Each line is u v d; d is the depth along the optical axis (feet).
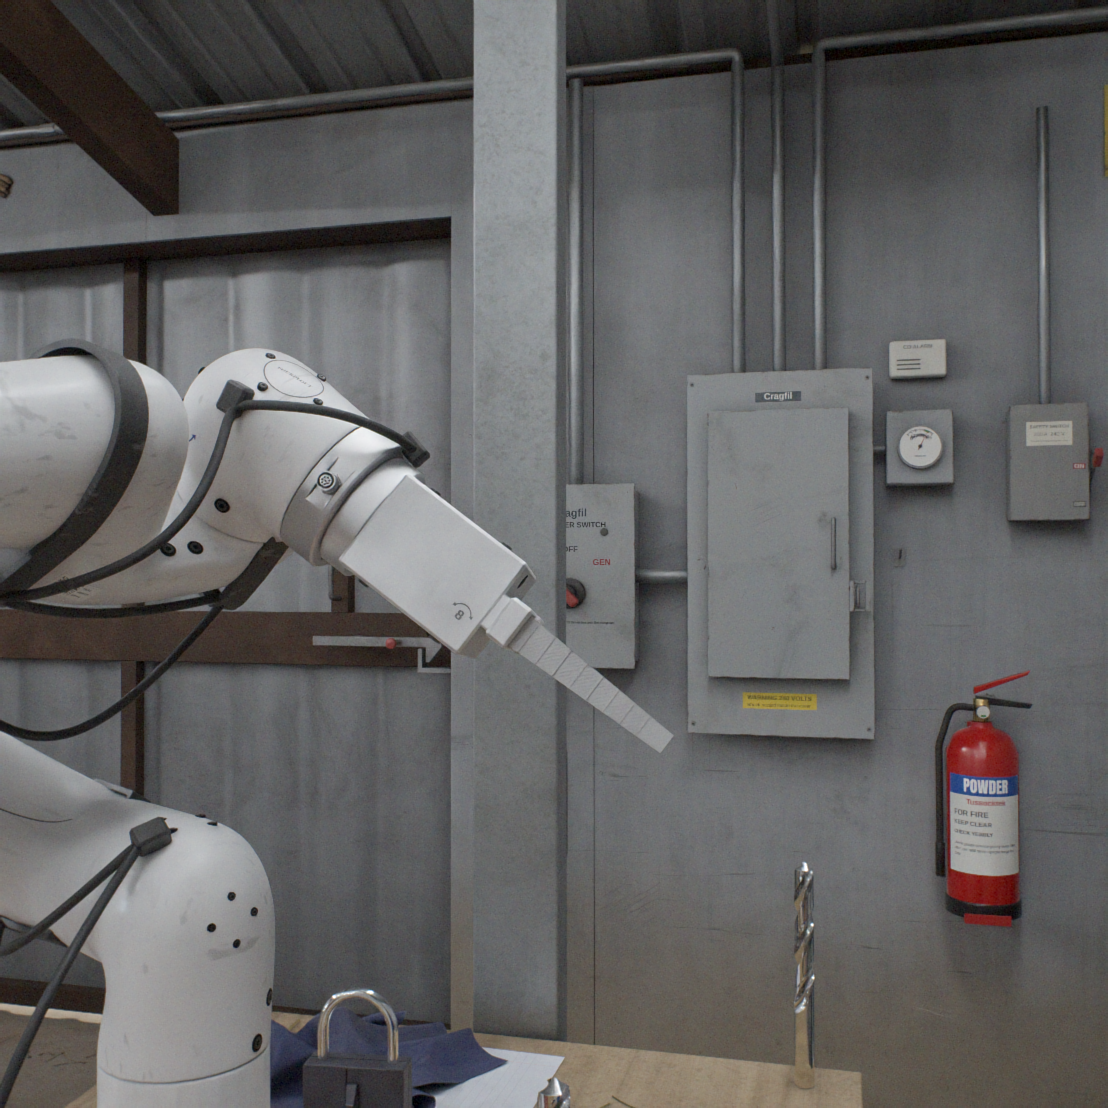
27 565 1.602
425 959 9.667
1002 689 8.041
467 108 9.097
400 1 8.477
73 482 1.545
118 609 1.803
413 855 9.709
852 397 7.995
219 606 1.962
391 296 9.848
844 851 8.286
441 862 9.647
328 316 9.989
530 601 3.299
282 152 9.491
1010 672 8.030
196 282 10.314
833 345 8.367
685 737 8.584
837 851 8.298
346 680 9.888
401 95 9.064
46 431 1.512
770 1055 8.390
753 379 8.166
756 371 8.501
